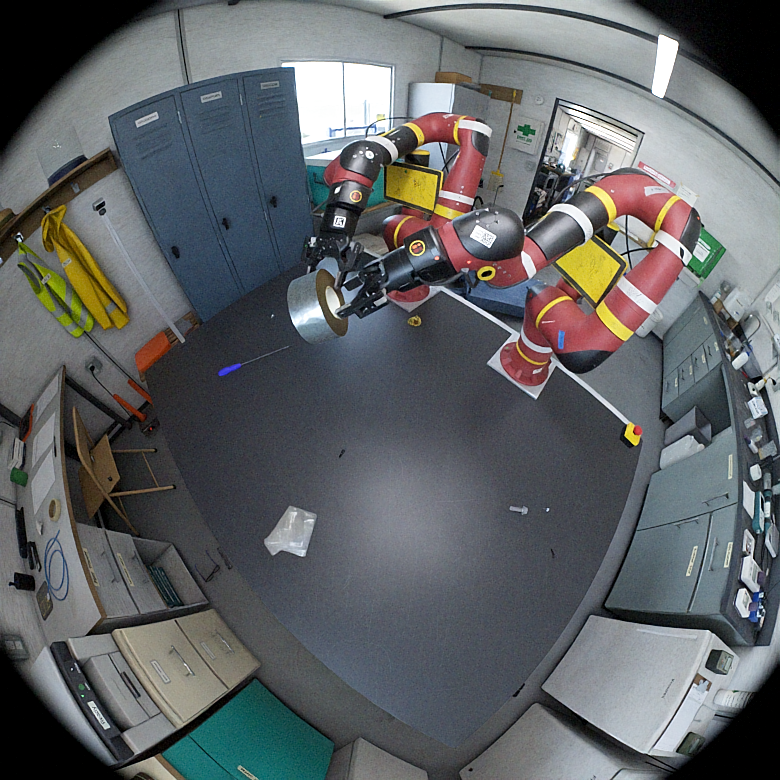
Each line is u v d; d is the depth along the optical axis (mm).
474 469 749
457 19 546
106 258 799
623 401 1756
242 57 489
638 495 1349
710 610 317
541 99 1327
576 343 531
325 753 469
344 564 605
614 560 1140
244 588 1065
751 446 556
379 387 882
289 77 602
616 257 423
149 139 428
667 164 976
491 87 1510
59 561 348
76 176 350
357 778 330
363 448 773
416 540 645
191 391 849
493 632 508
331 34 601
